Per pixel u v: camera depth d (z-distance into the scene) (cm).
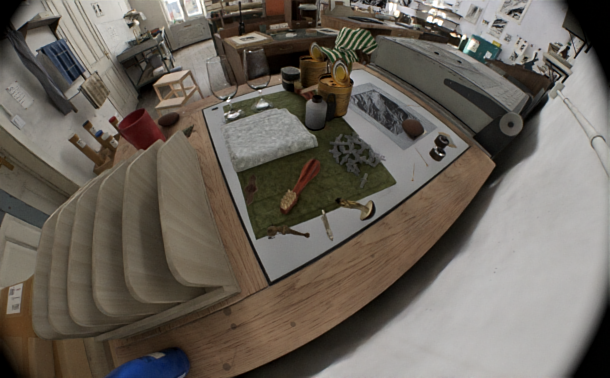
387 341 16.3
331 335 28.4
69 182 79.0
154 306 14.8
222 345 18.3
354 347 19.5
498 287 10.2
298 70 44.2
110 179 16.3
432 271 26.4
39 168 56.9
